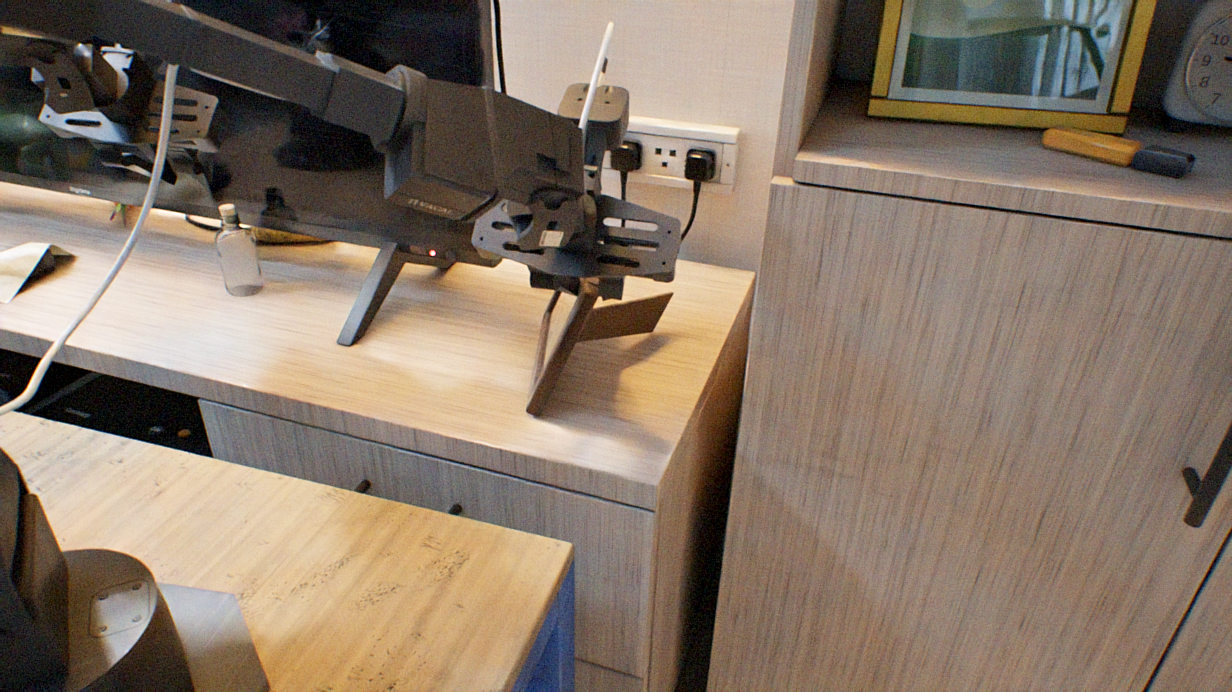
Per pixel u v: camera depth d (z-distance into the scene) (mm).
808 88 622
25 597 395
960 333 638
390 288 871
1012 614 748
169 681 475
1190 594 680
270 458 794
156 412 1017
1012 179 587
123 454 712
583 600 743
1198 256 558
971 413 667
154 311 876
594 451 685
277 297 913
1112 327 599
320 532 636
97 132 695
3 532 389
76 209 1125
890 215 613
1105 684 751
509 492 708
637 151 974
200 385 776
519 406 739
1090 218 569
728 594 853
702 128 952
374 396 747
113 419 1002
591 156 575
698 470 846
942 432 684
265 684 507
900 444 702
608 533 692
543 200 478
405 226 855
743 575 833
